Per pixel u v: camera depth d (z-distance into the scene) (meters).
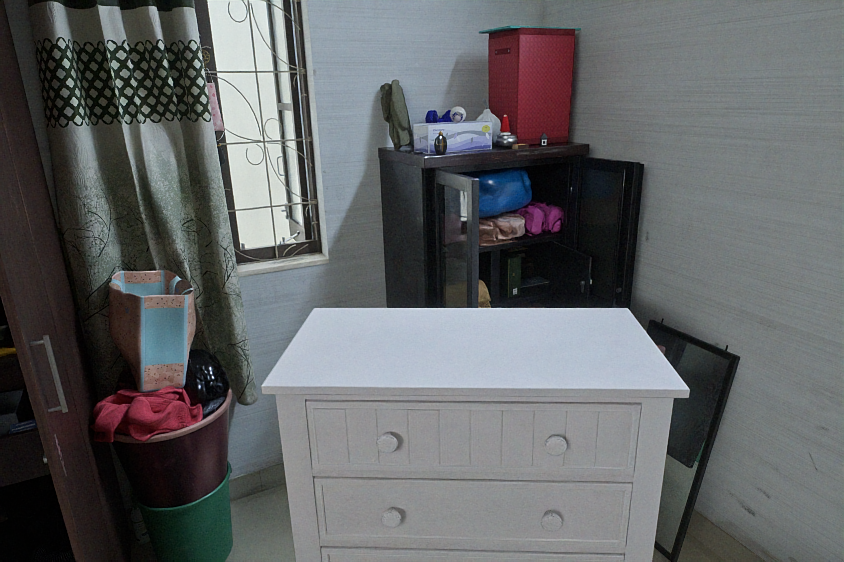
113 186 1.899
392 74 2.258
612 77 2.195
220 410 1.899
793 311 1.710
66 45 1.655
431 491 1.207
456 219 2.215
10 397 1.666
